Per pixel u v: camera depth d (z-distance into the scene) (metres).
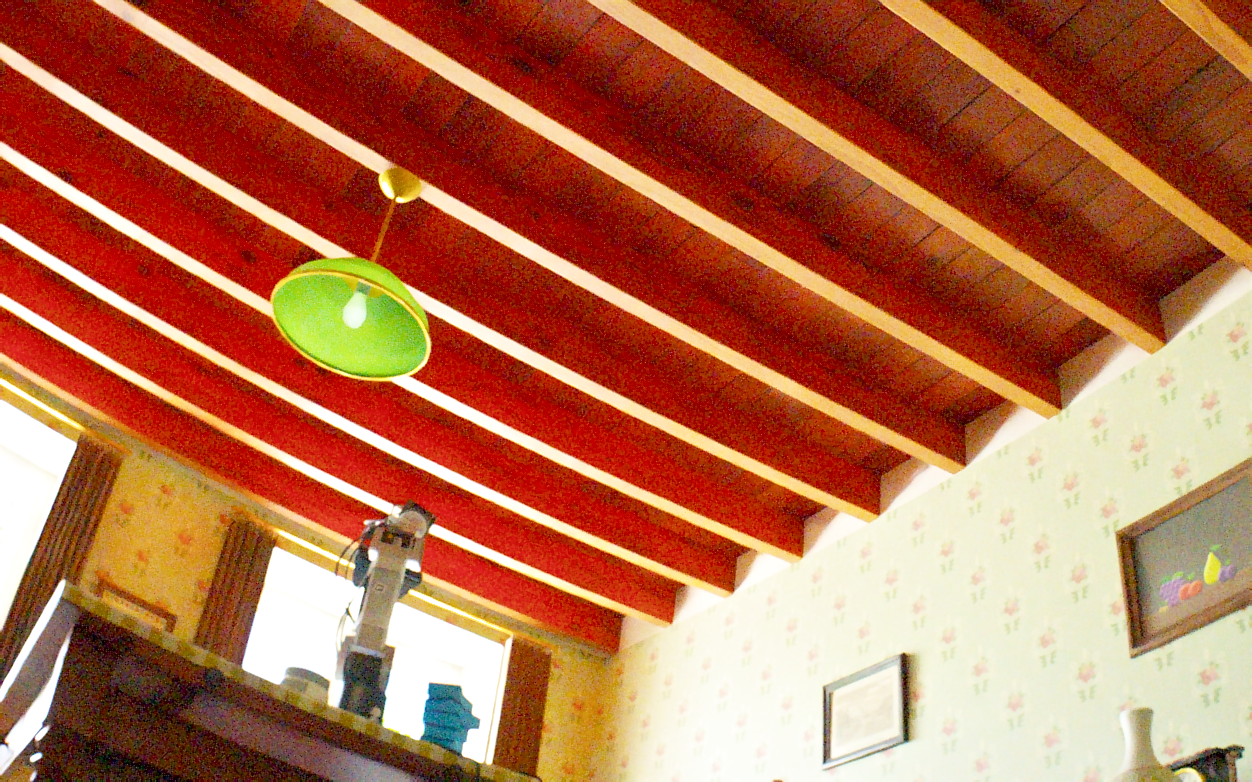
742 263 3.650
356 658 1.846
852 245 3.570
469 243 3.683
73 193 3.452
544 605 5.078
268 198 3.420
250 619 4.253
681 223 3.558
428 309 3.634
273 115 3.403
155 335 4.179
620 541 4.520
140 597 4.045
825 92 3.145
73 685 1.457
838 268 3.477
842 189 3.429
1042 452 3.730
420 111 3.351
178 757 1.518
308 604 4.888
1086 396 3.704
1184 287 3.593
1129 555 3.163
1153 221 3.435
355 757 1.646
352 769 1.696
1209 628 2.815
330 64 3.263
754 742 4.044
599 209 3.544
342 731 1.611
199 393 4.205
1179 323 3.531
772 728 4.013
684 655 4.724
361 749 1.611
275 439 4.305
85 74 3.220
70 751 1.390
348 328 3.075
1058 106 2.966
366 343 3.078
